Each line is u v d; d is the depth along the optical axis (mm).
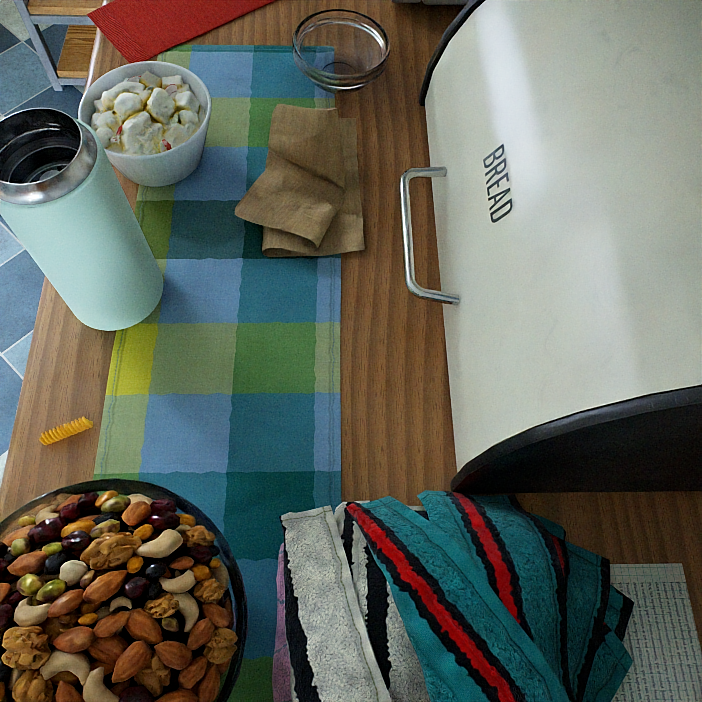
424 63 684
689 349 363
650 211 403
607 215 415
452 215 537
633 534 483
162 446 503
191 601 366
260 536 476
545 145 462
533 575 413
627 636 453
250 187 590
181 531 398
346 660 385
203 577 379
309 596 414
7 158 439
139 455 500
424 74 677
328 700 373
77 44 1884
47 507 408
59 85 1876
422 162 628
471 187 513
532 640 392
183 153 564
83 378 527
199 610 369
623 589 466
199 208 599
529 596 405
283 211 576
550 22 497
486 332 462
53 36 1987
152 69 598
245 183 612
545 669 378
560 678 397
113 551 359
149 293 532
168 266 572
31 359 534
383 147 635
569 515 488
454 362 508
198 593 369
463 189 524
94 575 354
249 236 587
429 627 375
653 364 368
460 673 362
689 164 407
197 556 381
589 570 453
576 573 444
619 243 404
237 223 593
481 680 361
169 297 559
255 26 702
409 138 640
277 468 498
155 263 540
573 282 413
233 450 503
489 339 457
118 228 462
